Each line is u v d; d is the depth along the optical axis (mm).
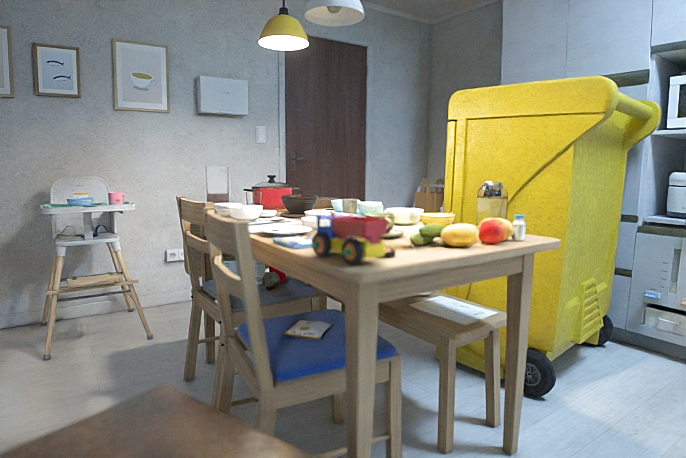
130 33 2677
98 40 2584
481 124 1872
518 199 1797
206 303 1762
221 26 2986
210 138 3043
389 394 1231
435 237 1257
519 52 2678
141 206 2844
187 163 2977
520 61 2678
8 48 2320
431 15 3884
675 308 2058
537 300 1772
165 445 779
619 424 1574
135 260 2863
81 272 2690
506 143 1795
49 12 2423
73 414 1623
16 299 2507
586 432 1531
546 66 2536
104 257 2755
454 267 1138
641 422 1581
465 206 1970
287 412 1679
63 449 754
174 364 2078
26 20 2366
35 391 1781
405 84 3957
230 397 1401
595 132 1813
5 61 2323
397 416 1246
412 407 1719
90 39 2559
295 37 1821
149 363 2082
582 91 1540
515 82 2721
